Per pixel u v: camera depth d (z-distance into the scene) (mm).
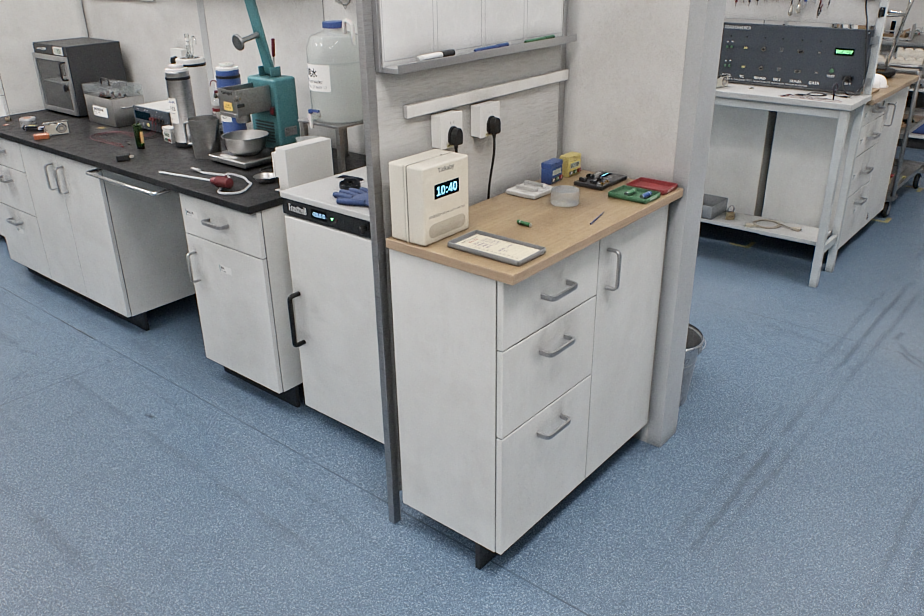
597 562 2209
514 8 2157
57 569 2215
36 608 2086
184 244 3599
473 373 1942
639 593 2103
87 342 3471
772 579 2141
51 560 2247
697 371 3164
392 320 2120
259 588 2139
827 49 3704
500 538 2088
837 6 3670
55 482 2572
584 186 2338
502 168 2324
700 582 2135
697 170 2338
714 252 4339
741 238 4532
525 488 2119
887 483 2506
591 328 2175
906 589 2102
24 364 3297
